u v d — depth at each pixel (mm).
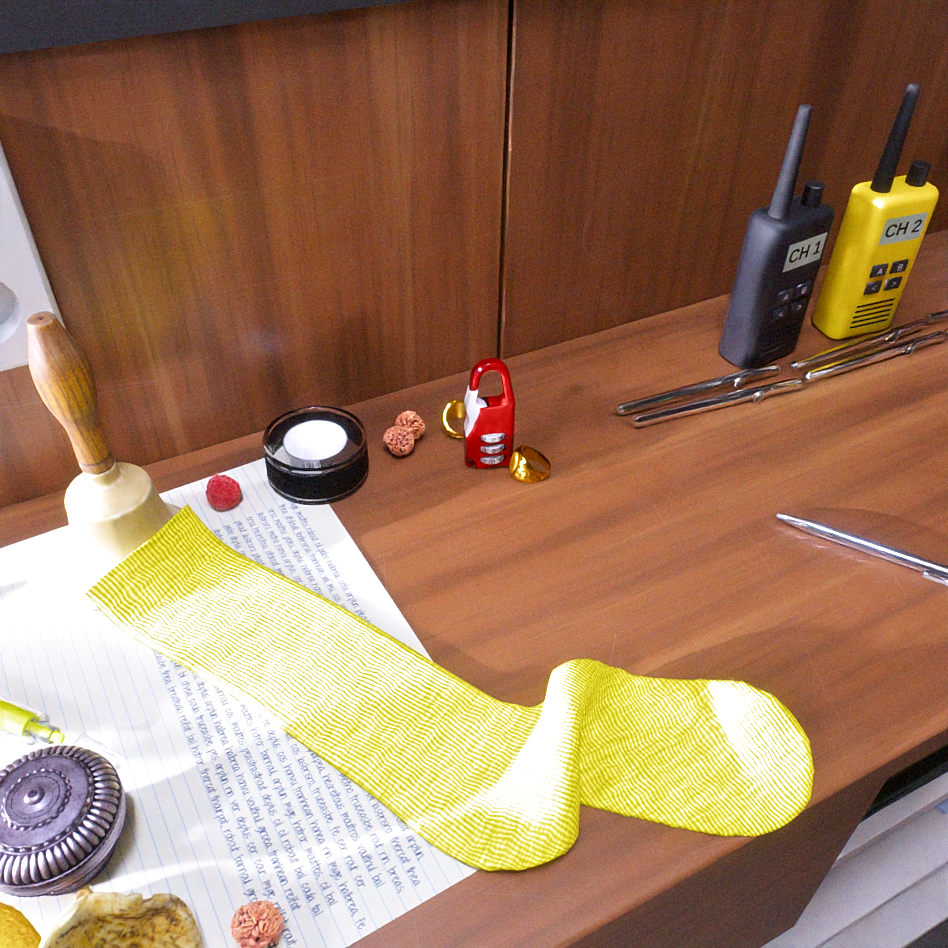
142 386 537
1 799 356
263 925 346
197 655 455
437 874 377
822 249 608
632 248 657
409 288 585
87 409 429
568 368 652
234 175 485
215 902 368
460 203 564
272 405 591
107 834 357
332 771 412
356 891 372
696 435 597
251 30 445
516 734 424
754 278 606
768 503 549
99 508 459
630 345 675
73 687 444
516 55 520
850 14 619
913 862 930
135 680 447
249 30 444
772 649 467
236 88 458
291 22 451
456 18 490
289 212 513
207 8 423
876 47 649
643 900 372
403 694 439
